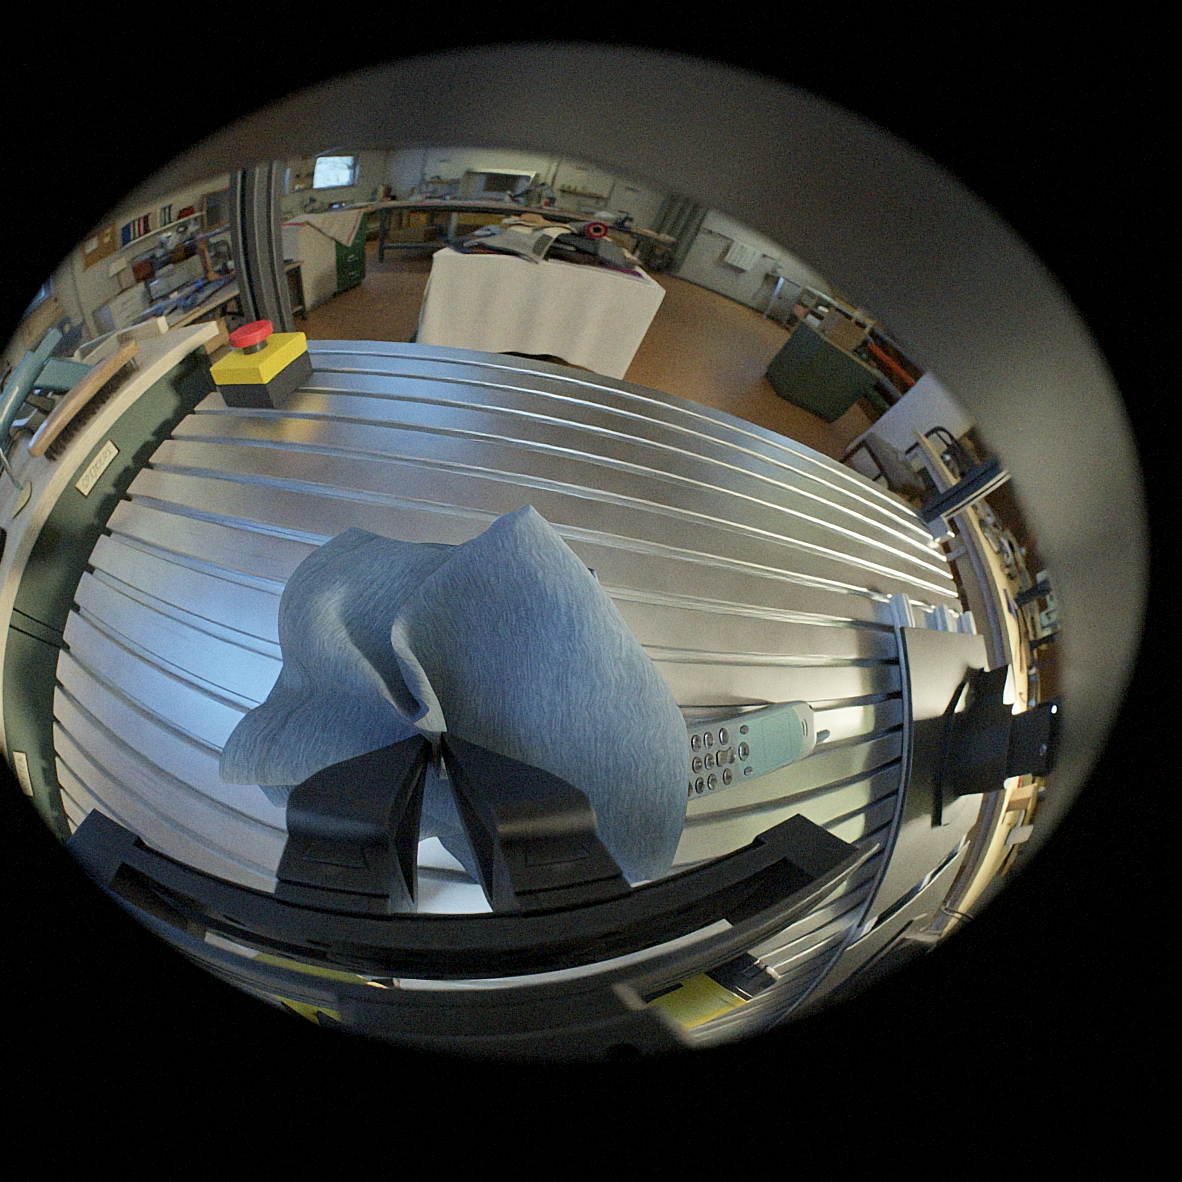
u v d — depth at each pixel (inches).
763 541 10.59
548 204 93.21
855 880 4.43
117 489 7.36
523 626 5.18
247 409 8.98
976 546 24.19
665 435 12.15
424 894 3.97
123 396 5.63
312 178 58.34
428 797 4.39
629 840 3.91
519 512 6.28
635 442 11.84
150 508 6.38
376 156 74.25
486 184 117.01
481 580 5.49
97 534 6.57
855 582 10.92
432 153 85.70
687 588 9.00
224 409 8.80
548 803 2.14
